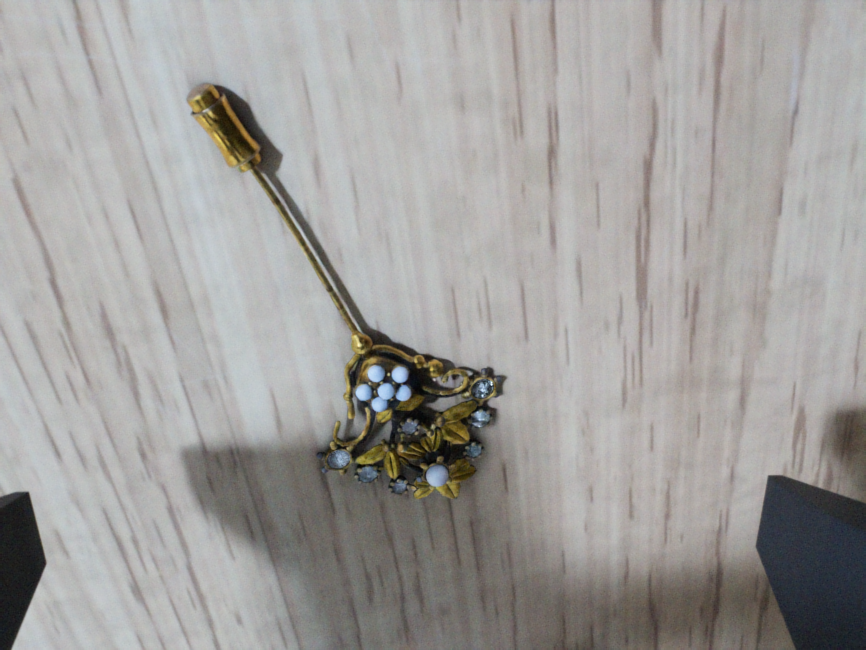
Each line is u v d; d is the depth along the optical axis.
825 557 0.088
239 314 0.114
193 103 0.097
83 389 0.114
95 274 0.107
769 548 0.102
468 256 0.117
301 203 0.108
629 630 0.162
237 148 0.100
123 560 0.129
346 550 0.138
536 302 0.123
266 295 0.113
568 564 0.150
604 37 0.106
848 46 0.114
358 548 0.138
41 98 0.096
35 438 0.116
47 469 0.119
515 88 0.107
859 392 0.145
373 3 0.099
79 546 0.126
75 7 0.093
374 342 0.120
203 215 0.106
